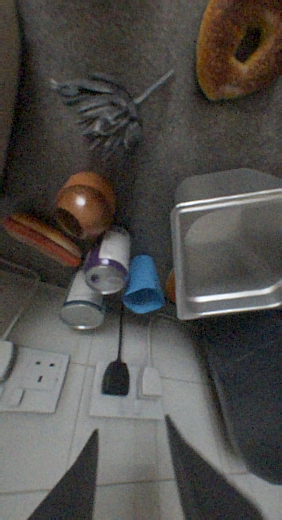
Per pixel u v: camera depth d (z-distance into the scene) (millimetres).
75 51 191
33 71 199
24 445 248
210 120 233
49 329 362
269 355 278
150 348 452
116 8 174
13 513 211
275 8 161
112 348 402
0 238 333
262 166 272
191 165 267
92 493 102
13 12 160
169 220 324
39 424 268
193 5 175
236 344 335
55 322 377
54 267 385
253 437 262
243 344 323
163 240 352
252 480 369
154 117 229
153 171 270
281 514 354
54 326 371
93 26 181
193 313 251
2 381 265
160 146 250
